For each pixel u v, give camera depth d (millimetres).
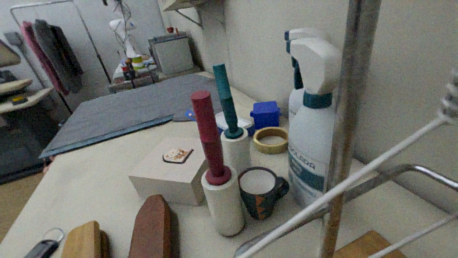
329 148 258
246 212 356
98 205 426
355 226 306
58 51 2123
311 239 299
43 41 1910
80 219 401
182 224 355
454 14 235
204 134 233
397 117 329
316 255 279
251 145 530
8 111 1816
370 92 357
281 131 530
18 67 2317
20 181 2140
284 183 354
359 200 343
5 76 2171
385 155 83
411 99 302
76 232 323
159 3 2445
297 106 409
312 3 411
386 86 329
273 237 82
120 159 569
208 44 1146
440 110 85
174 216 372
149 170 401
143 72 1654
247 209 338
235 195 286
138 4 2488
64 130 782
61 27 2313
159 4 2472
